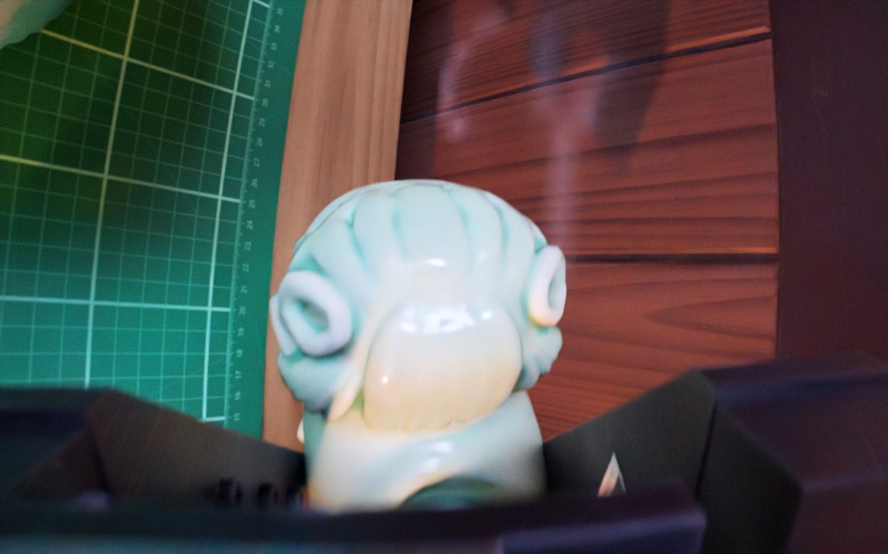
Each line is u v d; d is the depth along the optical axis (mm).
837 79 189
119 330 180
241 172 219
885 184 176
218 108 209
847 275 183
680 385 56
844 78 188
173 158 195
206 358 208
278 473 107
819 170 193
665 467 59
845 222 185
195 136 202
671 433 58
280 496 107
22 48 151
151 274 190
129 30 177
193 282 204
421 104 371
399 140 385
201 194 205
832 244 188
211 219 209
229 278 217
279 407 239
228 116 213
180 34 193
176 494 61
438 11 369
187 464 65
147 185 187
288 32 234
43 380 159
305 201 249
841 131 188
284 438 241
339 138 264
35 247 157
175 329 198
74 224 167
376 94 282
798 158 199
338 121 263
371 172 281
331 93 258
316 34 249
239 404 220
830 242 189
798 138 200
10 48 149
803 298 195
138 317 186
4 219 150
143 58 183
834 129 190
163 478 58
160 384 193
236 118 216
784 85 204
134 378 185
